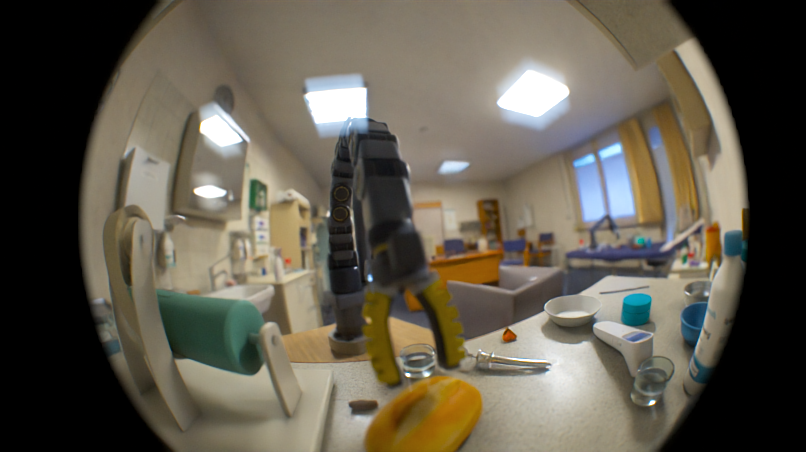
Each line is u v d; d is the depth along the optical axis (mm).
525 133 2884
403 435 91
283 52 1022
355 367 259
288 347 511
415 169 4415
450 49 1308
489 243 5409
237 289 1045
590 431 61
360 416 153
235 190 1112
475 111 2302
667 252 825
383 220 175
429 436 90
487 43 1210
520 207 5353
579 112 2059
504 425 118
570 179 3624
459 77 1675
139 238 58
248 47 814
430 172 4728
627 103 1488
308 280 1877
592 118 2135
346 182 500
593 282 2429
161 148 439
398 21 999
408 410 115
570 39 931
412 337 611
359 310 564
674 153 1078
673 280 190
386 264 154
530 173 4795
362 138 220
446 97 2007
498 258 3131
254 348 139
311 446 84
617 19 106
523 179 5100
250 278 1382
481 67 1517
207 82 696
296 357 458
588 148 3009
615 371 114
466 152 3665
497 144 3337
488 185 5951
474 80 1714
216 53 656
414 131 2748
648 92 1052
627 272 2198
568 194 3653
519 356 234
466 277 3033
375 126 254
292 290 1419
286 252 1973
